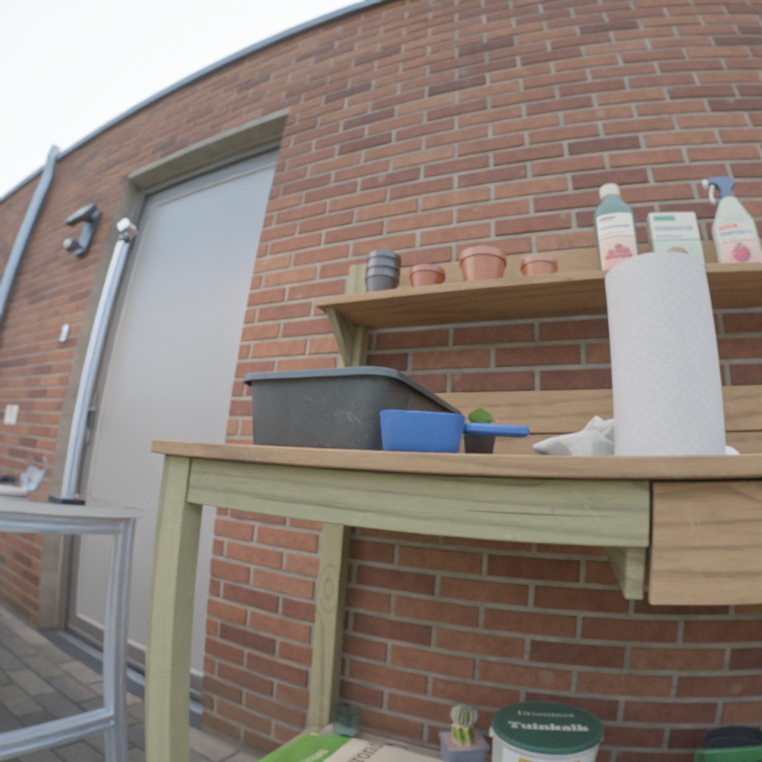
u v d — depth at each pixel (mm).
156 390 1795
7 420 2059
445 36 1505
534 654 905
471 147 1315
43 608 1636
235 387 1427
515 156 1247
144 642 1505
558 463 445
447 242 1264
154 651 602
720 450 412
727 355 903
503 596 968
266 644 1156
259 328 1452
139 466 1728
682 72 1106
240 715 1128
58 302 2099
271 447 585
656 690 782
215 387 1660
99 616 1634
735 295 844
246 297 1717
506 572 980
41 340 2086
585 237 1106
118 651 878
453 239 1256
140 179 2159
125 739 836
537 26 1353
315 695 1001
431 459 498
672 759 717
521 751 603
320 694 997
